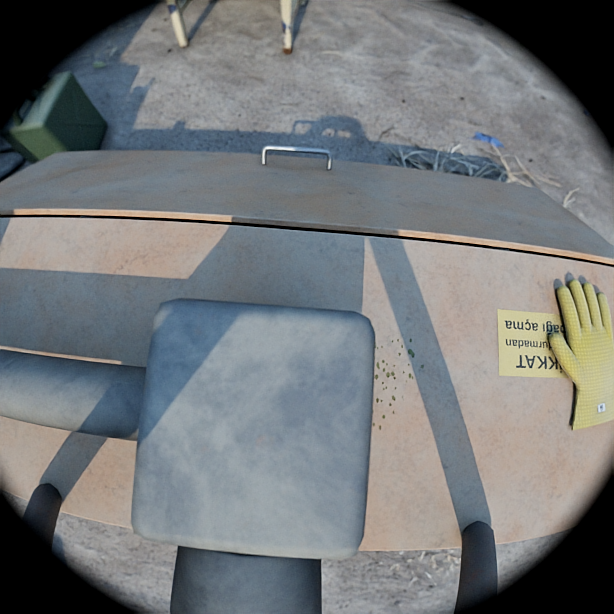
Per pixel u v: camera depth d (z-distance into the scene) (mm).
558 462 393
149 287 426
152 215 451
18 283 422
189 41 1063
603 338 408
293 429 239
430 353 419
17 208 446
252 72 1032
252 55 1050
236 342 251
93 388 281
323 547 223
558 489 385
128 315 418
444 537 372
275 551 224
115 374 296
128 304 421
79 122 823
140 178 553
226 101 1000
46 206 451
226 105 997
